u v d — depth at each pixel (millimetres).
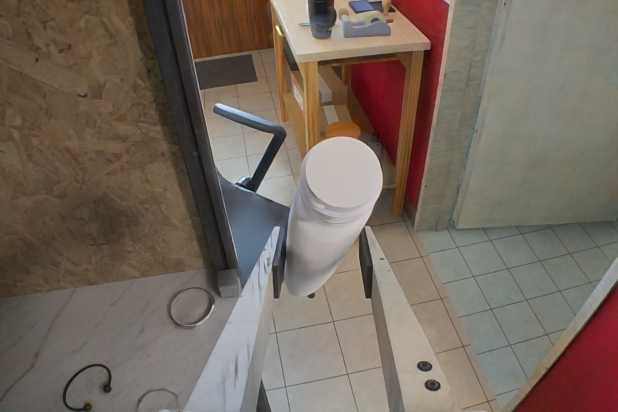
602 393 803
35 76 407
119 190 527
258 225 1233
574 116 1396
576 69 1271
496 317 1483
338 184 124
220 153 2214
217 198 528
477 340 1424
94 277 626
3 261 569
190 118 454
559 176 1587
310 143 1507
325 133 1694
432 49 1347
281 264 163
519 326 1451
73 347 561
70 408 494
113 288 632
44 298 620
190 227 593
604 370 792
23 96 418
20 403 503
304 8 1535
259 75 2801
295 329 1490
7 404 501
